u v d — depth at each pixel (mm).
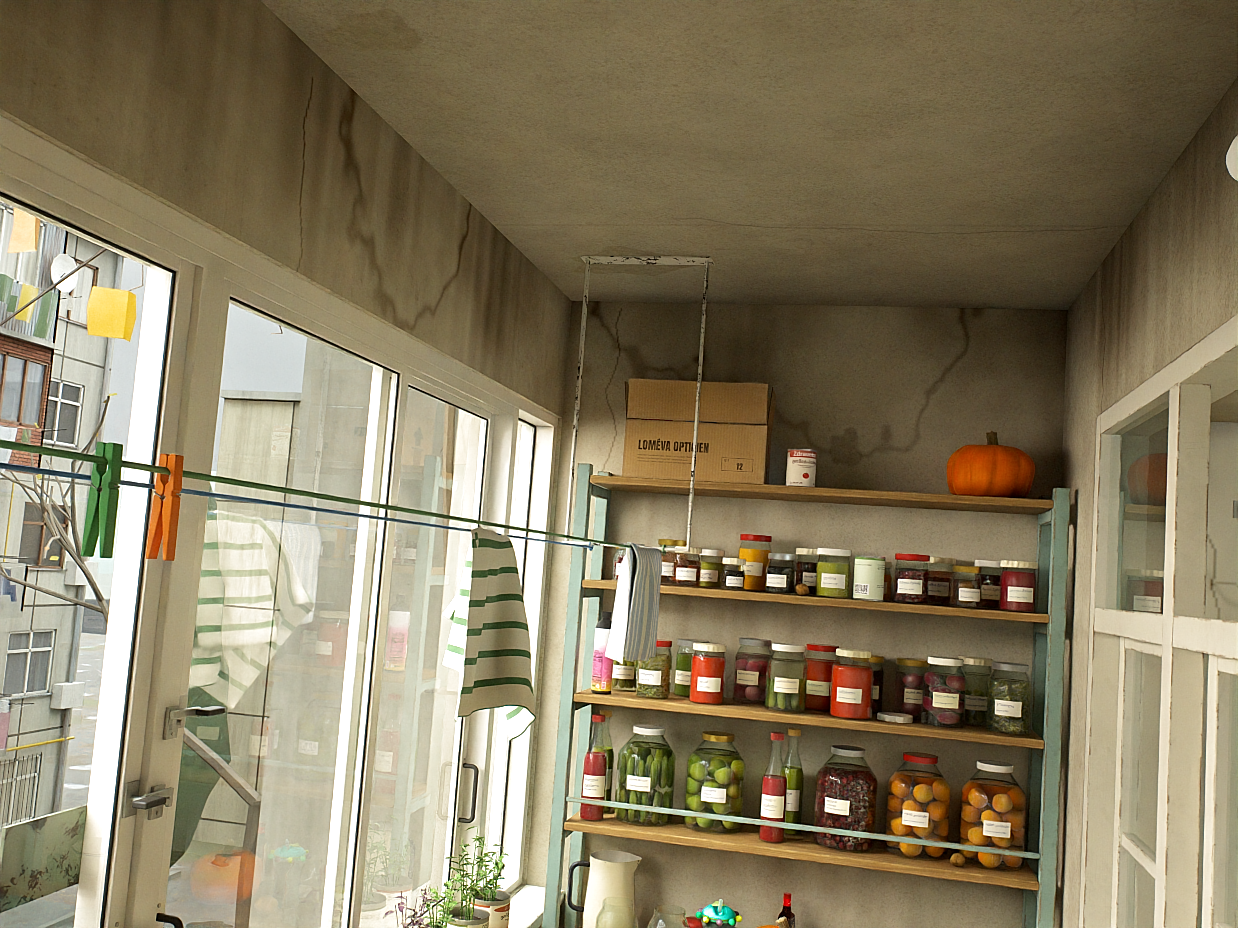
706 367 3112
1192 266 1760
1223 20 1434
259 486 880
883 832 2884
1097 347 2492
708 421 2860
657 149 2014
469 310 2424
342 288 1849
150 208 1376
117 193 1316
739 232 2465
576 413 2720
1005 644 2866
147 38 1334
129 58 1305
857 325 3033
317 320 1798
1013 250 2450
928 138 1877
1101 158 1908
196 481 1499
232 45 1506
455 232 2322
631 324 3172
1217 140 1661
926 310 2997
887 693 2917
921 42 1549
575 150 2048
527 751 3075
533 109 1876
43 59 1173
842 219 2326
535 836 3081
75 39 1217
